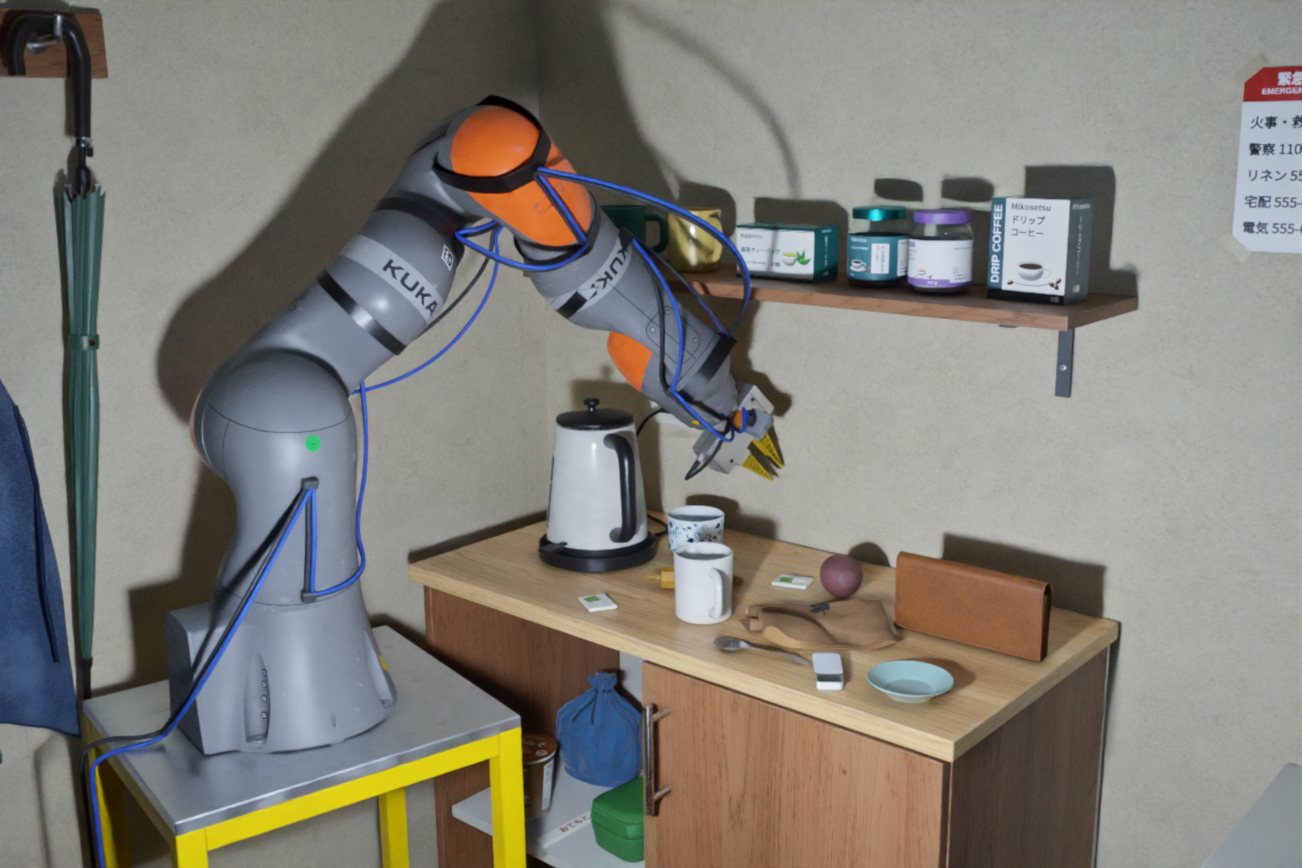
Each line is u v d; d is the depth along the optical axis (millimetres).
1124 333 1689
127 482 1814
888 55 1835
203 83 1814
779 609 1763
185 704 1470
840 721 1516
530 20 2248
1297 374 1562
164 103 1776
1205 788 1729
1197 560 1681
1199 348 1631
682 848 1728
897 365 1916
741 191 2041
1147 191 1637
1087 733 1750
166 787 1451
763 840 1631
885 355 1926
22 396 1689
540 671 2225
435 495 2240
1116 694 1786
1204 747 1720
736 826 1657
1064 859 1753
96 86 1703
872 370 1945
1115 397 1712
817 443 2034
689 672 1659
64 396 1730
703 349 1802
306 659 1539
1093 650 1696
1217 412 1631
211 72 1821
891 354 1919
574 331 2333
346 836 2199
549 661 2238
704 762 1673
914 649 1668
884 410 1944
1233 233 1577
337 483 1504
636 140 2160
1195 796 1740
